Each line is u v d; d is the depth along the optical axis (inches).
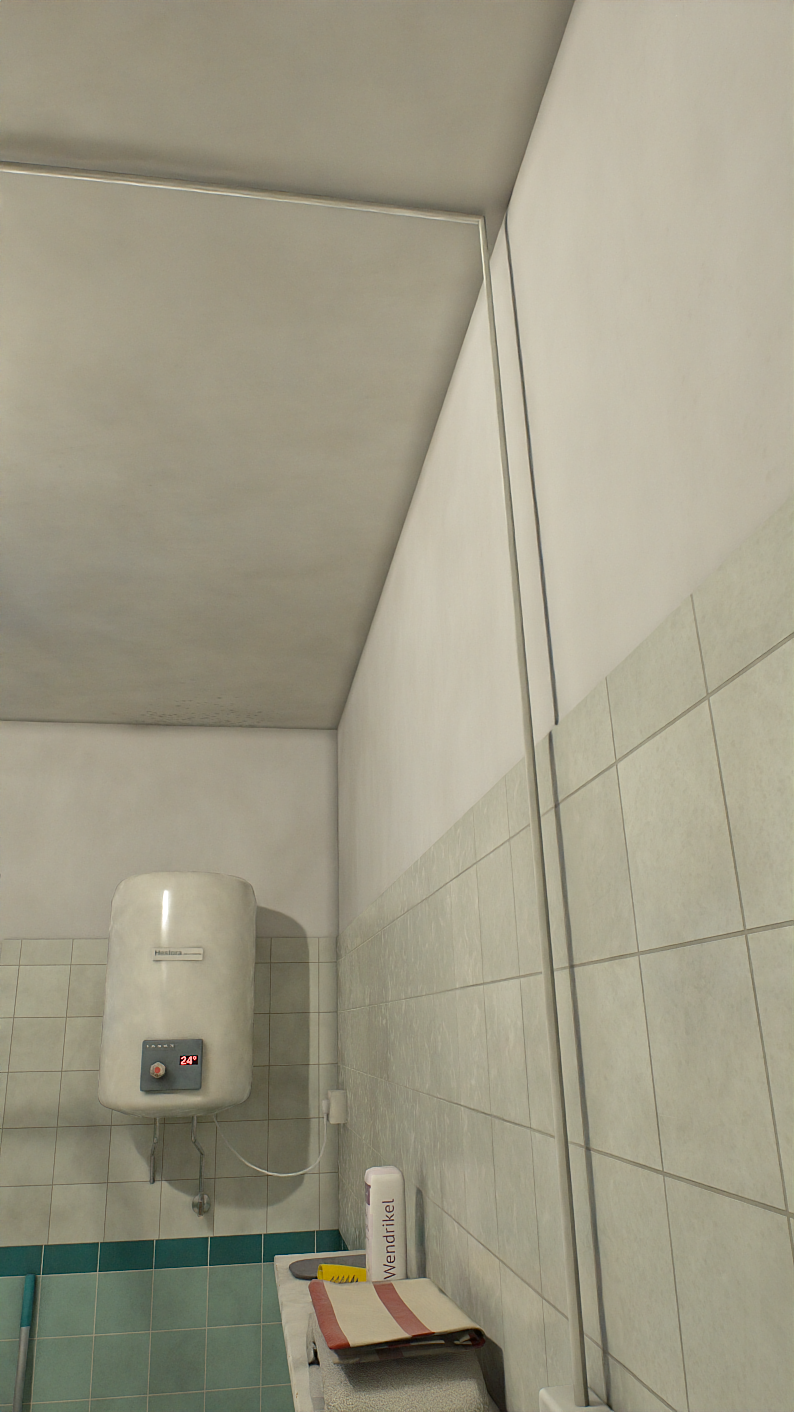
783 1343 17.99
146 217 42.89
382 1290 43.61
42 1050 98.71
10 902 103.98
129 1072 85.33
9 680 98.78
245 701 107.16
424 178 41.34
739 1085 20.12
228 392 55.15
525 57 36.03
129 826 109.40
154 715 110.99
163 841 109.44
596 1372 27.28
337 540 72.41
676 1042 23.15
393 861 70.38
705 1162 21.44
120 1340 90.20
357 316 49.49
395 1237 52.07
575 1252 27.49
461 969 46.26
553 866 32.97
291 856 111.38
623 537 28.34
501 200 42.58
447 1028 48.95
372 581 79.24
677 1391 22.22
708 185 23.32
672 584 24.91
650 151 26.93
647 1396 23.83
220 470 62.87
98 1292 91.40
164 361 52.38
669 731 24.18
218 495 65.82
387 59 35.99
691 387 24.08
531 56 36.00
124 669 96.74
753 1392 18.93
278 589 80.18
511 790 38.53
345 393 55.57
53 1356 88.73
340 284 47.28
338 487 65.29
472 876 44.65
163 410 56.56
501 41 35.39
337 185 41.57
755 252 21.01
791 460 19.43
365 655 91.51
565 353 34.19
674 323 25.15
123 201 41.99
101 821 109.05
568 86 34.51
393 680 73.14
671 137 25.53
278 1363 91.76
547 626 35.43
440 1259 48.73
